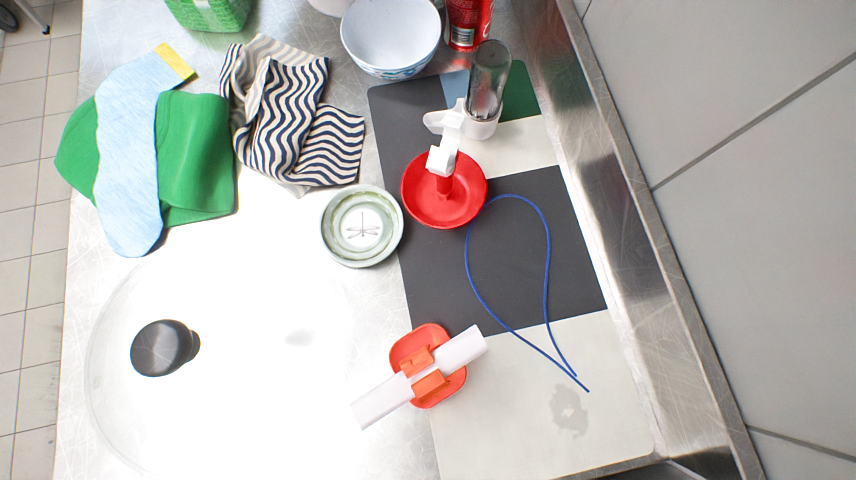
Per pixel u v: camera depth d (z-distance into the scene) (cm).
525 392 37.3
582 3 37.9
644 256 33.1
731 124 24.0
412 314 39.5
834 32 17.6
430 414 36.8
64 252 134.2
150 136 43.8
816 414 22.4
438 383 27.4
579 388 37.4
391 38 48.3
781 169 21.4
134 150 43.6
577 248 41.5
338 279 40.9
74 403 37.5
